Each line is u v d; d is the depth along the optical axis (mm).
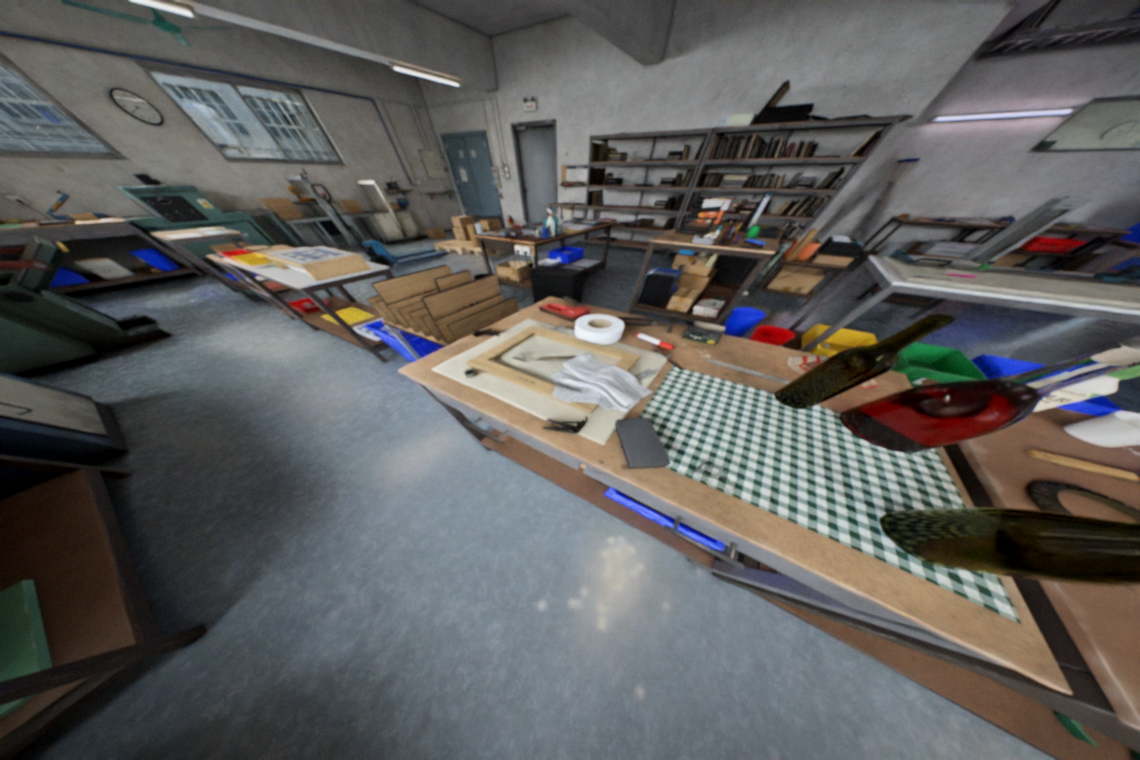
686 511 394
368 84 4160
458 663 732
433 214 6030
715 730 644
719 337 699
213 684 701
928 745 628
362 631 783
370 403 1564
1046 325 2401
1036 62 2586
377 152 4683
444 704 675
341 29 2662
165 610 819
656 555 941
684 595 851
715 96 3128
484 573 897
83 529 882
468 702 678
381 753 618
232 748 623
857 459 434
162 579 882
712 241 1700
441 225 6316
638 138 3633
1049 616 296
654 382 596
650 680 708
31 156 2644
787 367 643
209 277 3471
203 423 1435
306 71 3639
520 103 4127
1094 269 2776
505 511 1063
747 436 471
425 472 1202
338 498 1104
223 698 682
